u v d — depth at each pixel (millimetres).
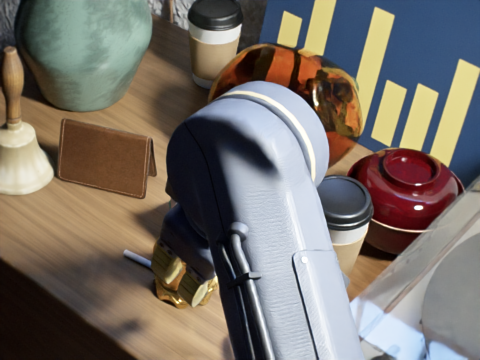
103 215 1033
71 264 975
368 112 1133
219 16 1150
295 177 611
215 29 1147
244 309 587
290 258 589
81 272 968
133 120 1160
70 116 1158
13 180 1043
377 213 968
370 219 918
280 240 593
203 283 753
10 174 1041
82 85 1113
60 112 1162
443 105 1069
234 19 1153
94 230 1015
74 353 981
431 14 1040
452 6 1022
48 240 998
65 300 938
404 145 1118
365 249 1023
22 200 1040
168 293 939
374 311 957
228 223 605
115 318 926
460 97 1053
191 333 919
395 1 1062
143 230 1020
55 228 1012
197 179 627
